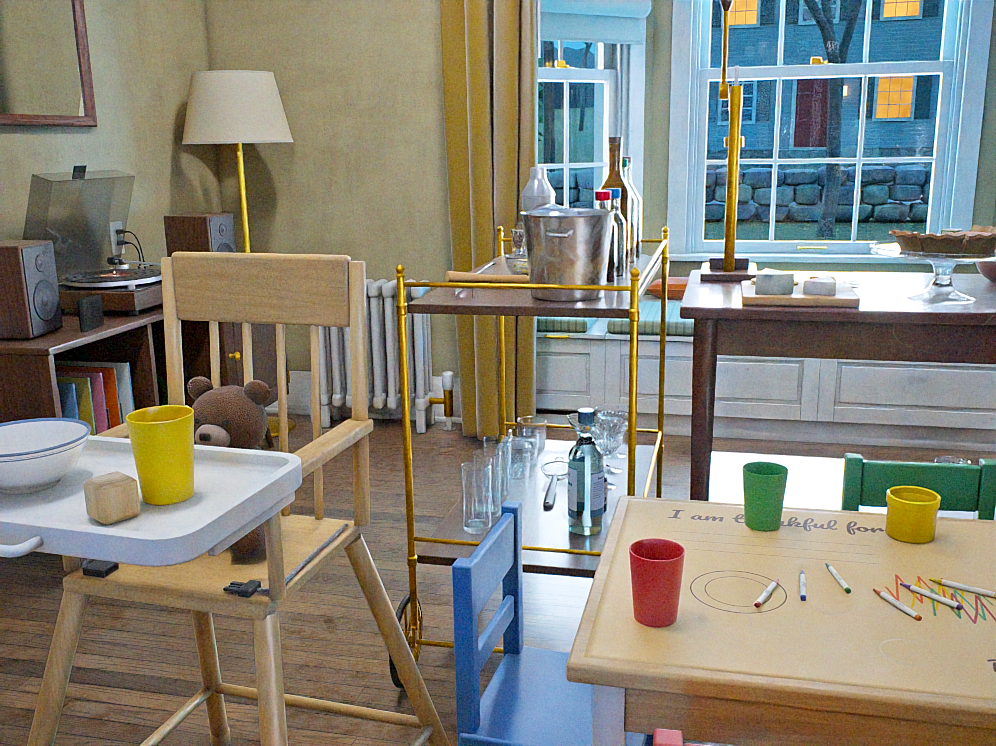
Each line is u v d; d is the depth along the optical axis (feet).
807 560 4.841
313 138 12.935
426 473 11.309
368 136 12.751
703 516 5.425
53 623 7.901
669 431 12.609
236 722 6.502
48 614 8.055
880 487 5.990
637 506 5.590
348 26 12.466
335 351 12.885
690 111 13.598
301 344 13.700
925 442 11.884
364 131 12.747
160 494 3.589
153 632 7.726
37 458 3.625
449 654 7.314
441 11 11.101
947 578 4.619
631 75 13.343
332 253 13.262
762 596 4.414
